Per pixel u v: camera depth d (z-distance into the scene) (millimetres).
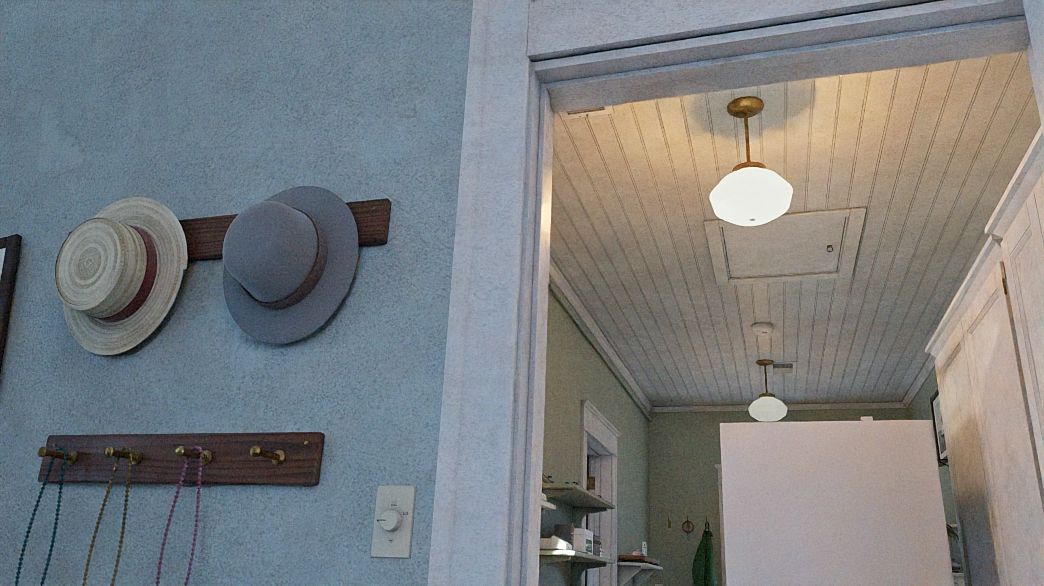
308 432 1389
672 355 6058
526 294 1390
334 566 1311
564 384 4649
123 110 1838
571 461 4697
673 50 1458
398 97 1610
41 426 1593
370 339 1438
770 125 3045
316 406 1423
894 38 1384
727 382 6753
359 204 1523
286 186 1617
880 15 1359
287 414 1435
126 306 1555
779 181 2693
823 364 6106
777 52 1441
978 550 2808
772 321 5208
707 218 3823
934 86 2771
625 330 5527
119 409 1550
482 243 1419
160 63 1856
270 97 1715
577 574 4501
